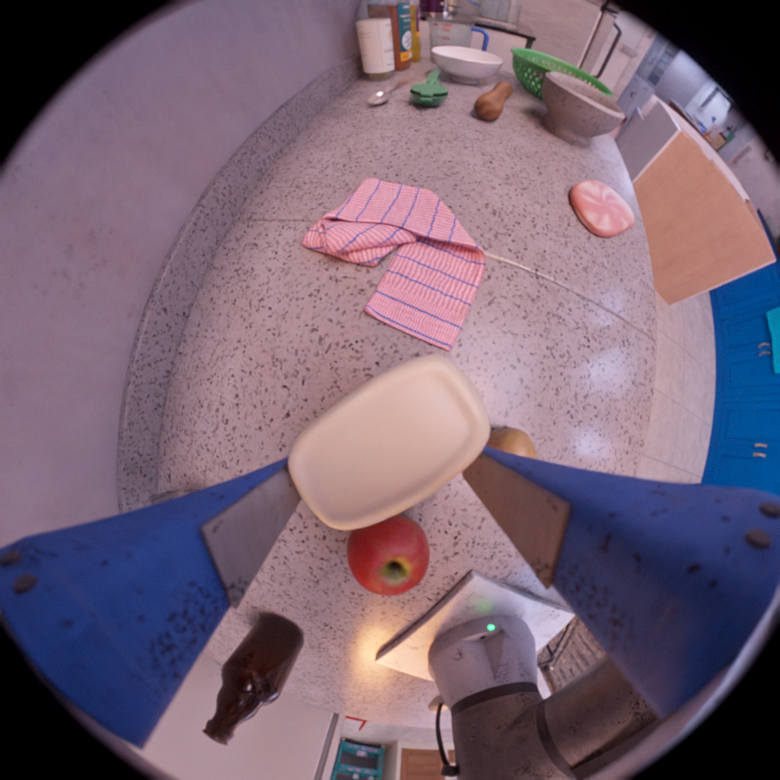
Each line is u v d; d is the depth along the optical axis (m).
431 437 0.071
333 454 0.073
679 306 0.916
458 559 0.205
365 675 0.203
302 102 0.204
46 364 0.080
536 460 0.061
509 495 0.058
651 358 0.196
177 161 0.129
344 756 0.726
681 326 0.913
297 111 0.211
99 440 0.154
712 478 0.735
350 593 0.211
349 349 0.222
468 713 0.089
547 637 0.177
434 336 0.212
